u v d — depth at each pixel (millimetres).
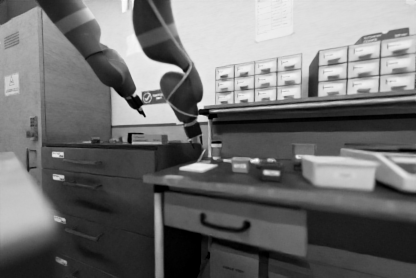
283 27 915
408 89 586
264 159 902
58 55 1043
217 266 849
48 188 911
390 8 754
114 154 717
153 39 462
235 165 552
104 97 1345
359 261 825
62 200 867
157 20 439
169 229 744
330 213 864
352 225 831
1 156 545
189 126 678
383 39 645
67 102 1093
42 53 969
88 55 608
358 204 317
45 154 911
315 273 898
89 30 582
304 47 883
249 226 411
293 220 378
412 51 592
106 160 737
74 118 1135
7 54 1086
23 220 119
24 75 1018
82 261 822
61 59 1058
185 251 900
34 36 964
